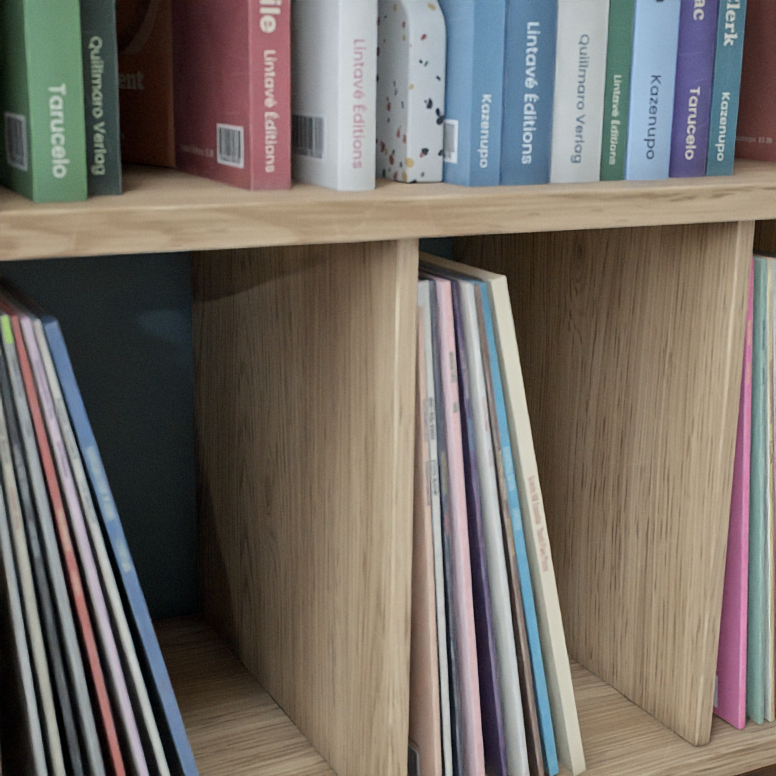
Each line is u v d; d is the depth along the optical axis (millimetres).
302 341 754
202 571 976
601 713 852
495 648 732
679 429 794
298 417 771
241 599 900
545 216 654
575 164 700
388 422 661
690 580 799
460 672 729
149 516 960
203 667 906
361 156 640
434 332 662
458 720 727
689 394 782
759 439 781
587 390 878
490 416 687
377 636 700
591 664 906
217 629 957
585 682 894
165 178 688
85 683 615
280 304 779
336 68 628
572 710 763
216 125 666
